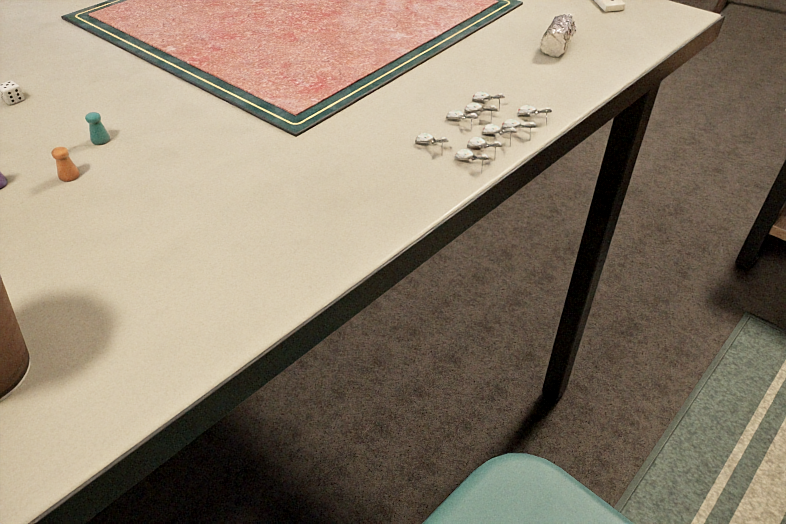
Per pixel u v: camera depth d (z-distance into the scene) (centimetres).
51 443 36.8
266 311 43.9
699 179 179.3
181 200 52.5
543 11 79.0
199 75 66.8
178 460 118.1
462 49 71.8
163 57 69.6
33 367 40.6
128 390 39.3
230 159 56.7
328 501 112.5
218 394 39.8
